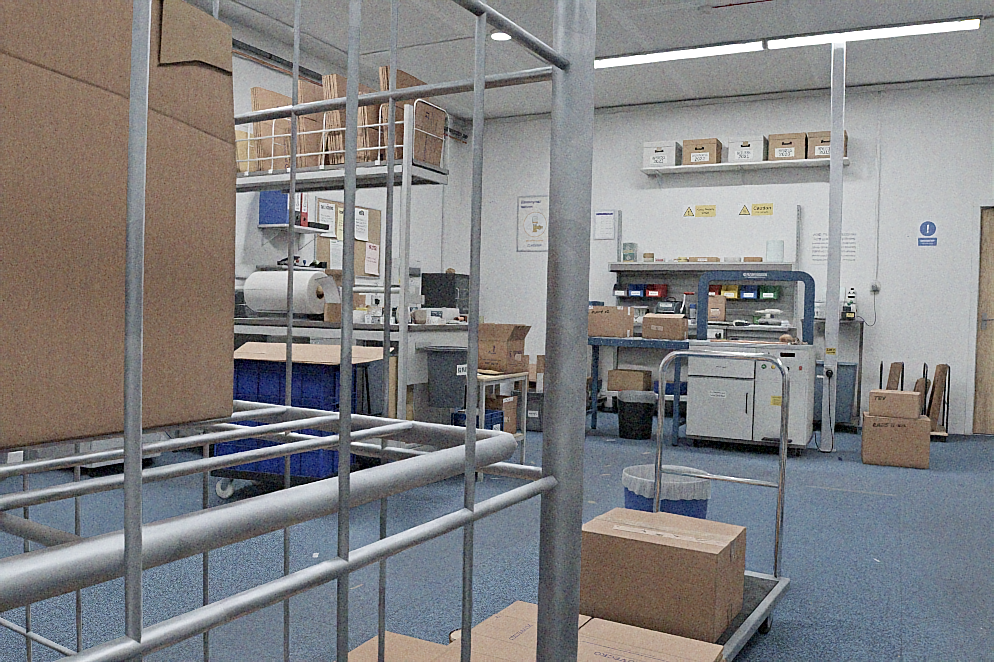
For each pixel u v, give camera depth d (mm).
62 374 315
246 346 4224
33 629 2296
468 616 312
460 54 6625
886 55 6252
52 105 307
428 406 4692
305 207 6285
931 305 6898
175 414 367
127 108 338
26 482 632
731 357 2585
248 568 2934
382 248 7746
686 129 7882
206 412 384
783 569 3072
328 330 4533
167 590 2673
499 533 3504
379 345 4924
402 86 4476
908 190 6969
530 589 2805
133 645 180
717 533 2155
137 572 181
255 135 4870
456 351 4304
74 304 319
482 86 306
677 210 7937
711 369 5746
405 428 401
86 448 4300
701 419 5784
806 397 5461
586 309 379
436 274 8308
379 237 7674
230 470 3905
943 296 6852
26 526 220
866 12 5377
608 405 8284
